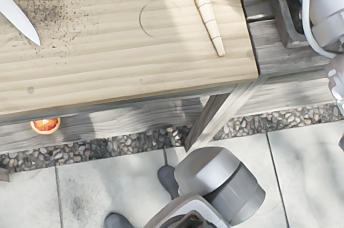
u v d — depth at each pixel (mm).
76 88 481
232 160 567
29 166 1236
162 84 489
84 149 1261
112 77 487
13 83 477
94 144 1262
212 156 574
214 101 709
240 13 521
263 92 1026
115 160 1253
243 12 523
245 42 510
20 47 490
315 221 1241
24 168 1231
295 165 1284
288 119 1323
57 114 536
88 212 1207
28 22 492
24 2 506
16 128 963
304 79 580
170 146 1276
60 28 500
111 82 485
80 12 507
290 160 1287
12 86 476
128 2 515
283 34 497
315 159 1293
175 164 1261
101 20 506
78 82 483
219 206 525
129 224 1187
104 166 1246
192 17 515
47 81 481
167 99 558
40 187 1217
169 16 513
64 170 1235
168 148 1273
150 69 493
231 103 647
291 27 458
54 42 494
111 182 1234
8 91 474
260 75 509
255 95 1023
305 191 1264
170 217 478
